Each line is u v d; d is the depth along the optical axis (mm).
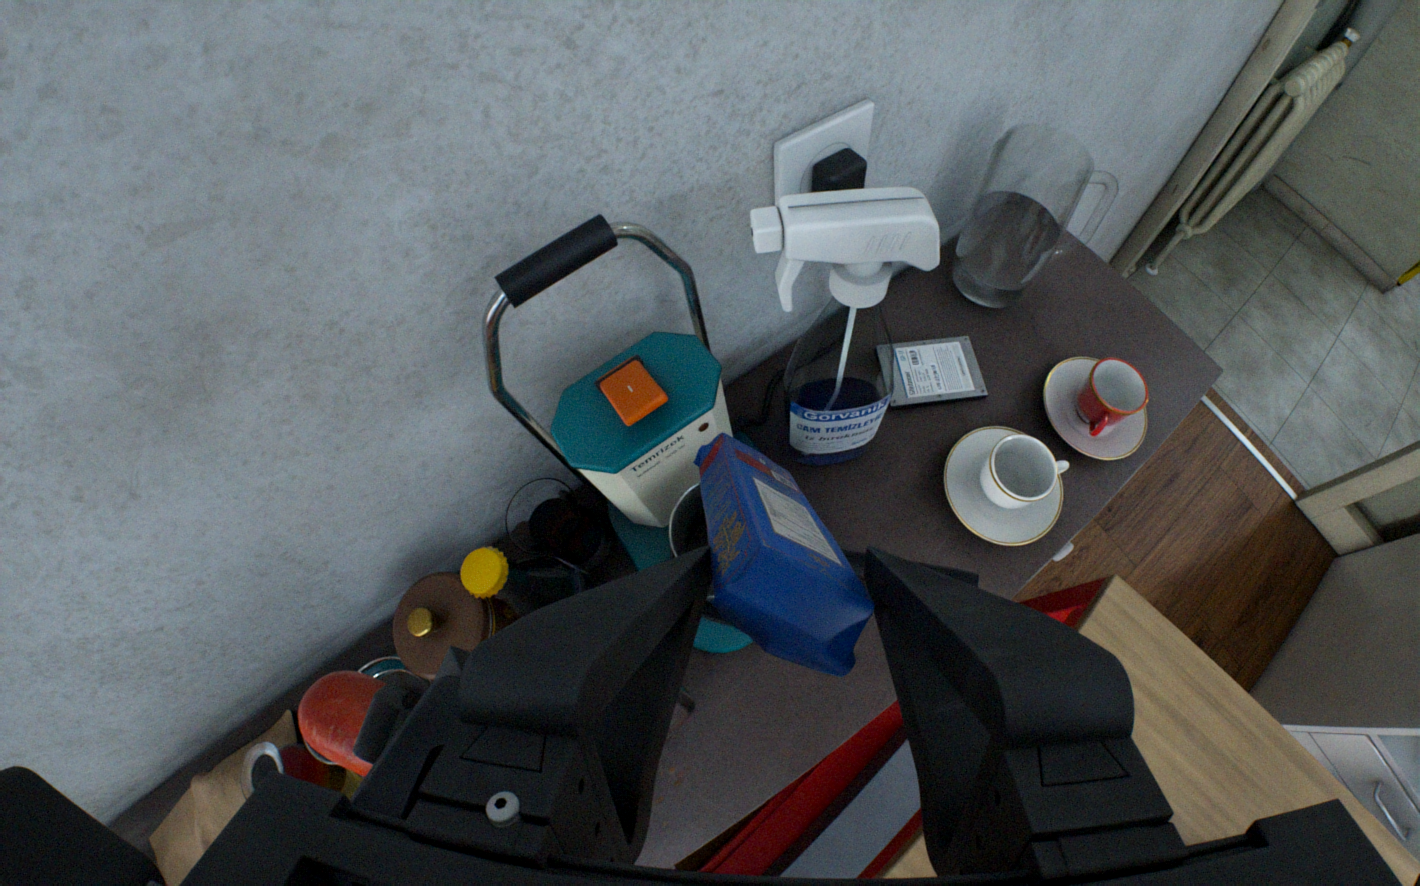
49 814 52
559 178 247
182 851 350
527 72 196
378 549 376
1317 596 1035
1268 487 1182
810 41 266
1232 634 1053
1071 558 1172
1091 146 627
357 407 270
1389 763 596
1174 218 1522
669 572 117
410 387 286
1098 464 460
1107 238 1120
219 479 236
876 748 926
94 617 224
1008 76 396
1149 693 375
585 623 85
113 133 112
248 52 126
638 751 95
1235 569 1112
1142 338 509
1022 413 486
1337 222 1440
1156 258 1443
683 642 118
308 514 301
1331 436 1215
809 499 470
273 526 286
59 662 220
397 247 220
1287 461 1203
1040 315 529
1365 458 1176
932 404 493
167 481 213
